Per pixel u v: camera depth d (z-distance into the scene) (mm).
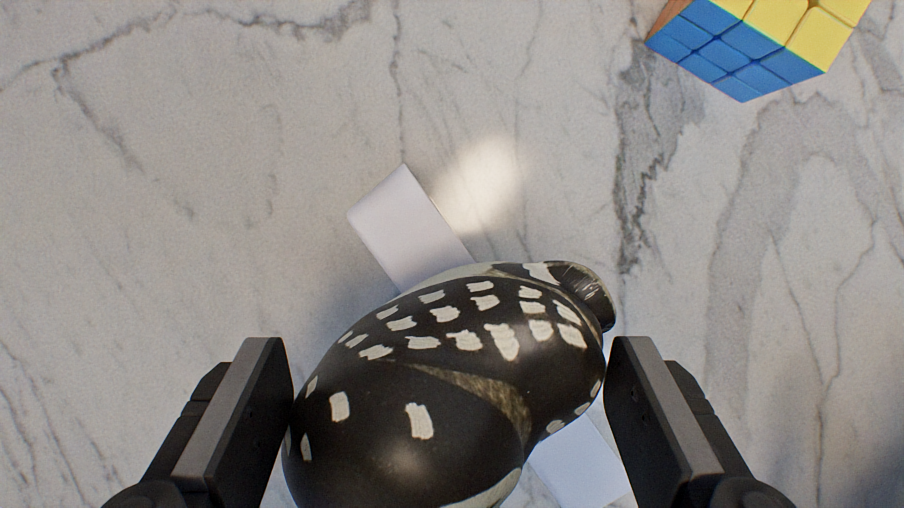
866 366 259
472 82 243
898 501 268
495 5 239
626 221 251
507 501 268
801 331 257
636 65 242
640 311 256
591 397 117
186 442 90
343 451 96
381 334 114
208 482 80
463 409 100
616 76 243
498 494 102
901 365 259
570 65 242
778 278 254
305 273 254
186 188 249
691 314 256
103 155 247
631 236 252
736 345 258
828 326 257
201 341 258
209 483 80
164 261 253
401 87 243
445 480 95
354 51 241
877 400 261
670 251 252
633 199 249
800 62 190
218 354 258
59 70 242
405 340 109
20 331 257
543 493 267
